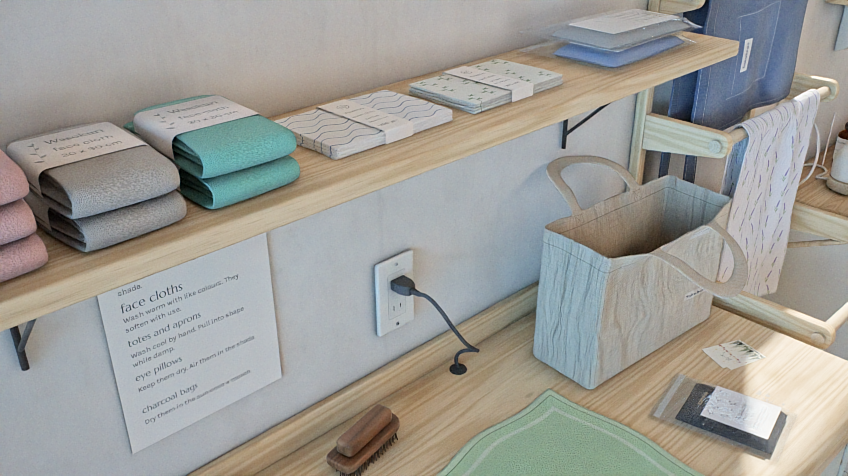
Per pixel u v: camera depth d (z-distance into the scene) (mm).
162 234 664
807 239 1981
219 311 970
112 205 627
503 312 1378
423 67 1075
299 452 1128
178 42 823
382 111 898
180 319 935
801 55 1930
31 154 669
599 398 1228
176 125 730
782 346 1346
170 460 999
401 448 1133
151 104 825
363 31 984
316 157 813
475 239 1281
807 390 1243
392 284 1150
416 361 1254
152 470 985
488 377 1276
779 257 1740
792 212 1793
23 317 585
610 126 1447
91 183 620
